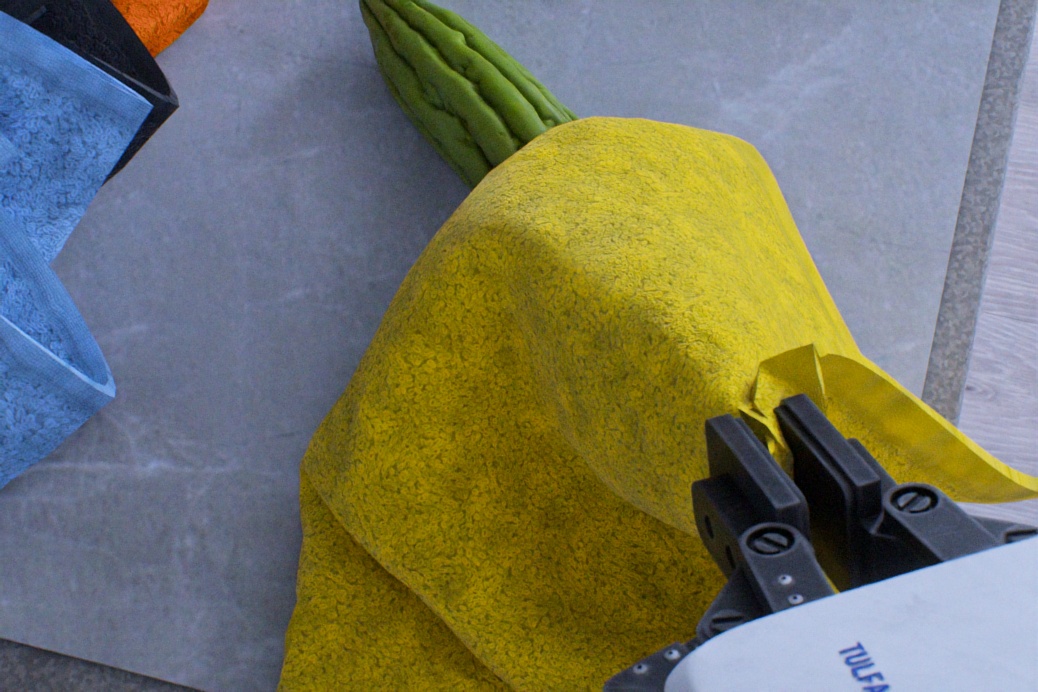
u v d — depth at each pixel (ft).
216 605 1.669
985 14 1.881
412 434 1.560
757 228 1.676
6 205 1.691
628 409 1.430
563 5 1.886
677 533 1.624
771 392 1.337
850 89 1.851
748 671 1.044
